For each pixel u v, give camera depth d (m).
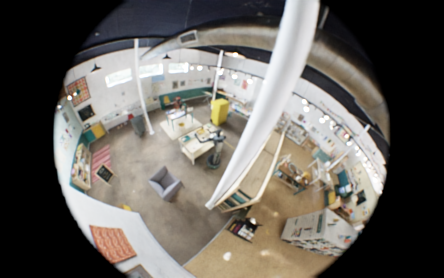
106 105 2.582
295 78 0.209
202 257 1.121
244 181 1.042
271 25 0.262
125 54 2.039
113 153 2.452
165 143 3.660
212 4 0.509
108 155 2.272
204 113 6.105
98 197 1.047
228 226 1.915
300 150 5.202
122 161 2.419
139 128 3.308
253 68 5.658
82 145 1.246
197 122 5.199
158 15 0.565
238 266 0.967
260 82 5.861
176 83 5.737
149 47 2.783
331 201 2.035
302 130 5.310
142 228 1.141
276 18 0.220
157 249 0.881
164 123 4.602
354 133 2.357
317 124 4.389
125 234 0.552
